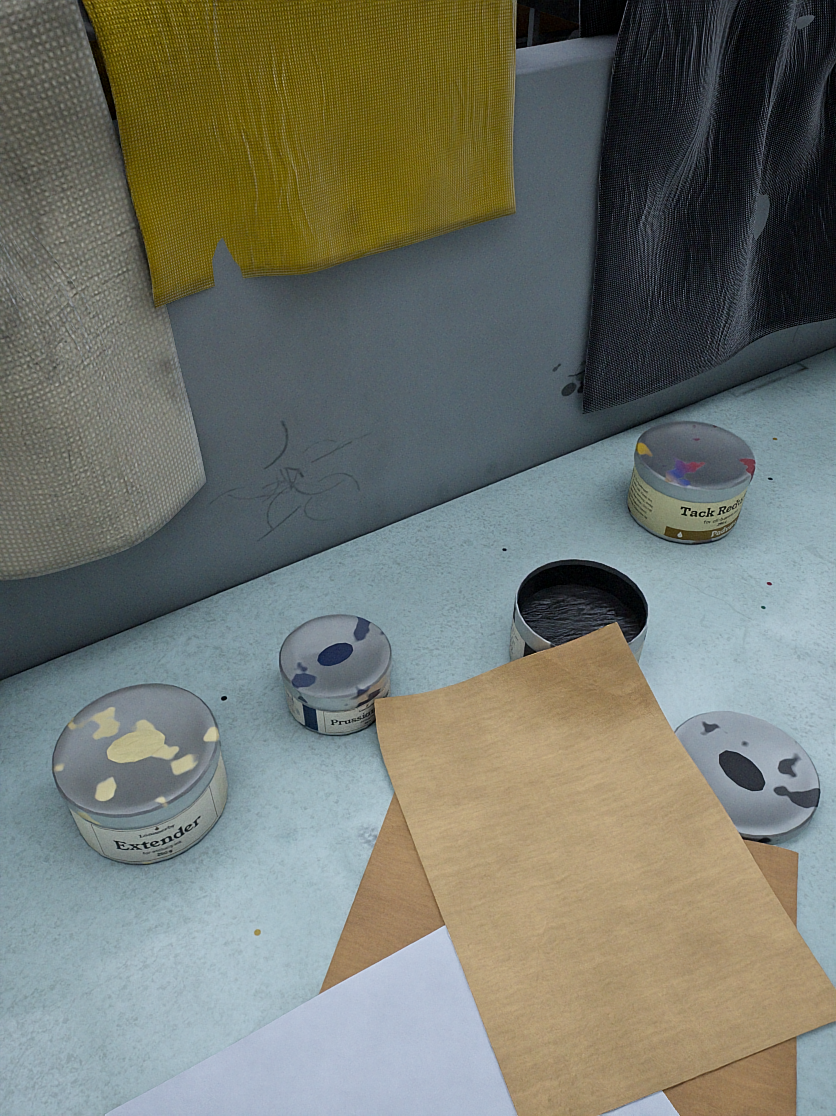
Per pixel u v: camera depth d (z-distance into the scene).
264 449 0.575
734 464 0.645
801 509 0.689
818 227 0.700
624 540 0.663
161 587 0.595
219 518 0.587
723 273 0.674
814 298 0.725
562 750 0.526
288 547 0.636
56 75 0.387
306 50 0.448
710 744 0.523
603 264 0.631
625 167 0.587
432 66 0.486
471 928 0.447
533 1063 0.402
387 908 0.457
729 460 0.648
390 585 0.628
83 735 0.477
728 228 0.653
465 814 0.495
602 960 0.437
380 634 0.543
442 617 0.606
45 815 0.497
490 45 0.498
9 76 0.379
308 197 0.484
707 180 0.635
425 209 0.527
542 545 0.659
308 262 0.501
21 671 0.573
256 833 0.490
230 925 0.453
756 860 0.473
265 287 0.509
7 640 0.554
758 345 0.799
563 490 0.705
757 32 0.577
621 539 0.664
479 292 0.594
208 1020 0.420
